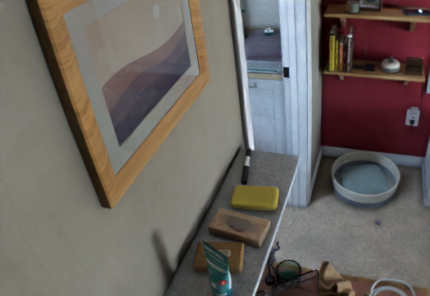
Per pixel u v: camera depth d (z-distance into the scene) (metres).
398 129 2.656
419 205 2.464
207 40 0.839
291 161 1.058
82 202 0.521
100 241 0.567
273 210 0.921
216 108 0.931
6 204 0.400
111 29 0.516
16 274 0.419
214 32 0.869
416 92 2.452
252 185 1.004
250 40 2.396
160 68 0.649
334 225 2.447
